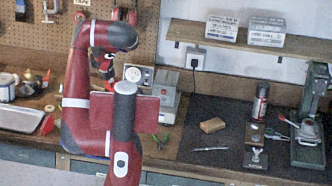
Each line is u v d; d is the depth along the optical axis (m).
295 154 3.216
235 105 3.584
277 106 3.610
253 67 3.560
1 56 3.709
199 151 3.226
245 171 3.127
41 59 3.683
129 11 3.355
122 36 2.639
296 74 3.545
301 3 3.343
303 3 3.341
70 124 2.619
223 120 3.460
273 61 3.525
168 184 3.243
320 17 3.366
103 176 3.273
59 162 3.270
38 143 3.198
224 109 3.543
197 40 3.289
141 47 3.533
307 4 3.341
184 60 3.597
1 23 3.579
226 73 3.601
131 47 2.827
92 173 3.276
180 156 3.182
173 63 3.616
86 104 2.650
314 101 3.250
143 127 2.567
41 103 3.452
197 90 3.642
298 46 3.322
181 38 3.293
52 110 3.388
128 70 3.509
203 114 3.489
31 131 3.209
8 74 3.425
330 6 3.329
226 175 3.136
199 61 3.517
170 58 3.603
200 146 3.259
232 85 3.595
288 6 3.360
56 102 3.471
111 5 3.435
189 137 3.314
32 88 3.451
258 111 3.437
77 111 2.627
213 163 3.159
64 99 2.647
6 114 3.341
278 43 3.286
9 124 3.274
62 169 3.290
